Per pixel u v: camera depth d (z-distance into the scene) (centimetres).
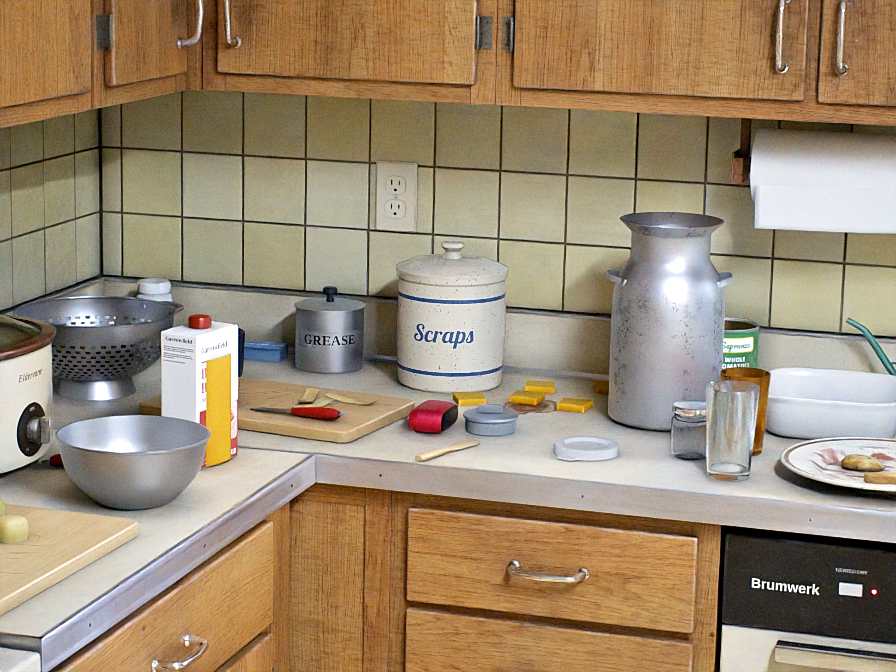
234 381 301.8
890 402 333.4
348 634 314.6
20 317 306.4
